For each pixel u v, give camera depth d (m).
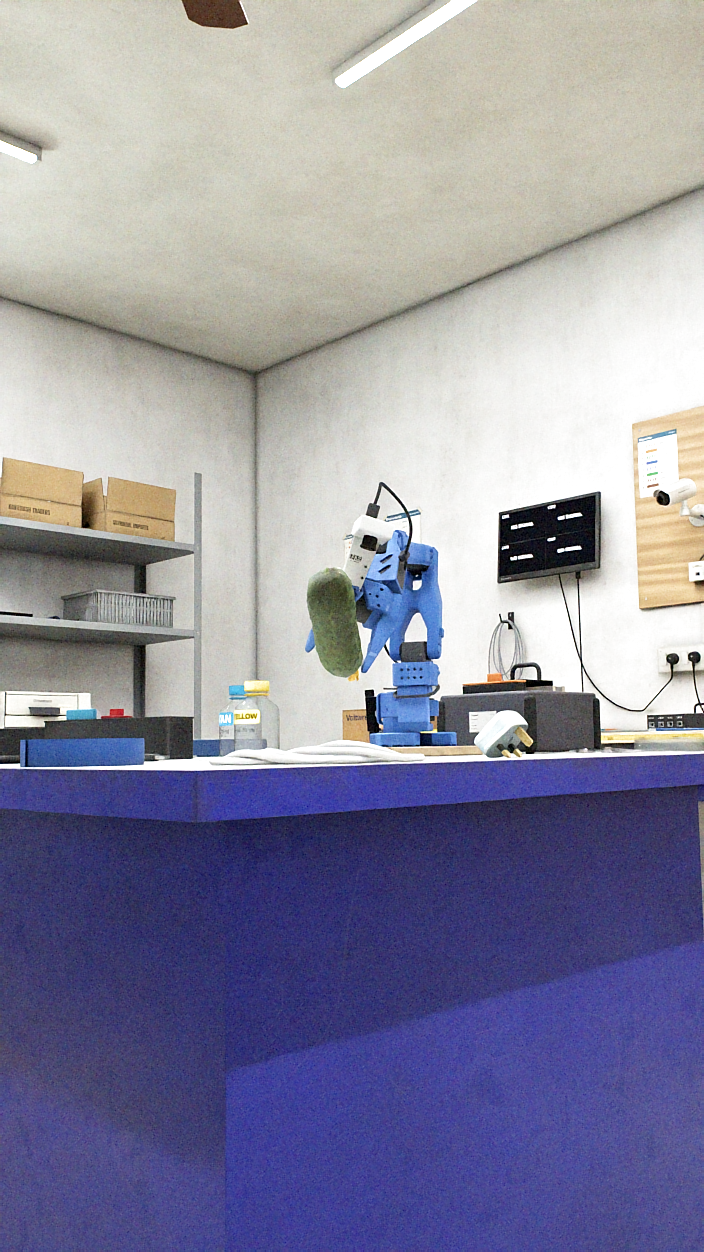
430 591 1.313
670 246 3.586
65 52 2.782
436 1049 1.003
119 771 0.799
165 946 0.900
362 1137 0.928
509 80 2.929
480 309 4.176
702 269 3.496
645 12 2.664
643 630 3.576
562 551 3.725
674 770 1.177
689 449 3.472
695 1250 1.298
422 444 4.359
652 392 3.604
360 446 4.625
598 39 2.763
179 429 4.849
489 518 4.083
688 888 1.352
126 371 4.672
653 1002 1.274
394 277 4.153
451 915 1.032
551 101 3.028
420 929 1.000
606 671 3.670
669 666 3.461
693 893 1.360
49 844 1.052
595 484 3.746
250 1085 0.848
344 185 3.465
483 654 4.066
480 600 4.091
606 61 2.853
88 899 0.994
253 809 0.760
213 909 0.856
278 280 4.163
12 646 4.199
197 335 4.706
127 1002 0.937
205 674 4.846
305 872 0.906
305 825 0.910
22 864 1.090
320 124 3.122
